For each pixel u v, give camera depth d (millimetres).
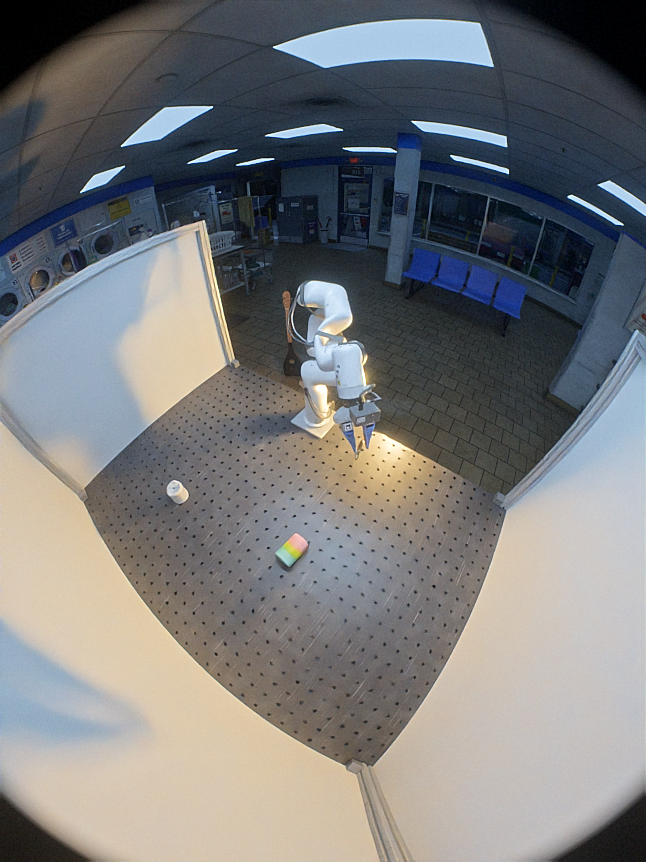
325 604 786
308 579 838
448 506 992
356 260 5501
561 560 434
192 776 170
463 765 215
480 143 1657
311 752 448
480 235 4605
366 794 274
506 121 804
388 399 2457
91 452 1002
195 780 163
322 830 127
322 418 1185
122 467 1102
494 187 3463
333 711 560
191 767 191
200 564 855
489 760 183
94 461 1034
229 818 105
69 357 736
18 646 140
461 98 713
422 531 935
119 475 1074
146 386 1149
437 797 170
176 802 95
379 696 586
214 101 923
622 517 287
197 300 1154
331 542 920
